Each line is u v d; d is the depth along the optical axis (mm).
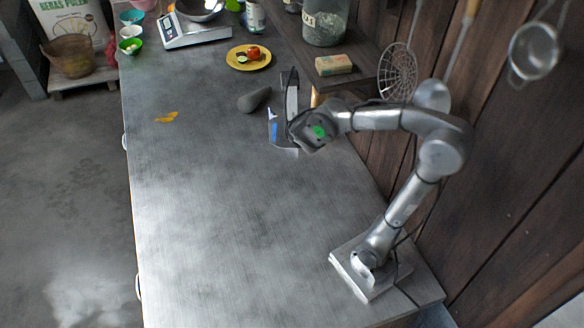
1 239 1916
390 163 1053
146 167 1190
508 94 614
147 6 1792
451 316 942
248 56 1544
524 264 670
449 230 863
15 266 1822
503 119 637
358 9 1017
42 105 2591
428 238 958
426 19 761
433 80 707
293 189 1141
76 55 2439
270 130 990
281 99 1412
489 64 636
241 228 1051
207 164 1201
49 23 2530
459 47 620
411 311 919
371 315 900
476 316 843
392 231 814
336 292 936
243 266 978
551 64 472
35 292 1740
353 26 1024
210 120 1334
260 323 885
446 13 703
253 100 1338
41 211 2030
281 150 1244
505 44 596
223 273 965
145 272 963
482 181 722
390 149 1033
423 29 778
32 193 2107
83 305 1705
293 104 900
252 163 1206
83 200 2080
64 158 2278
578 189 537
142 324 1655
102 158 2282
